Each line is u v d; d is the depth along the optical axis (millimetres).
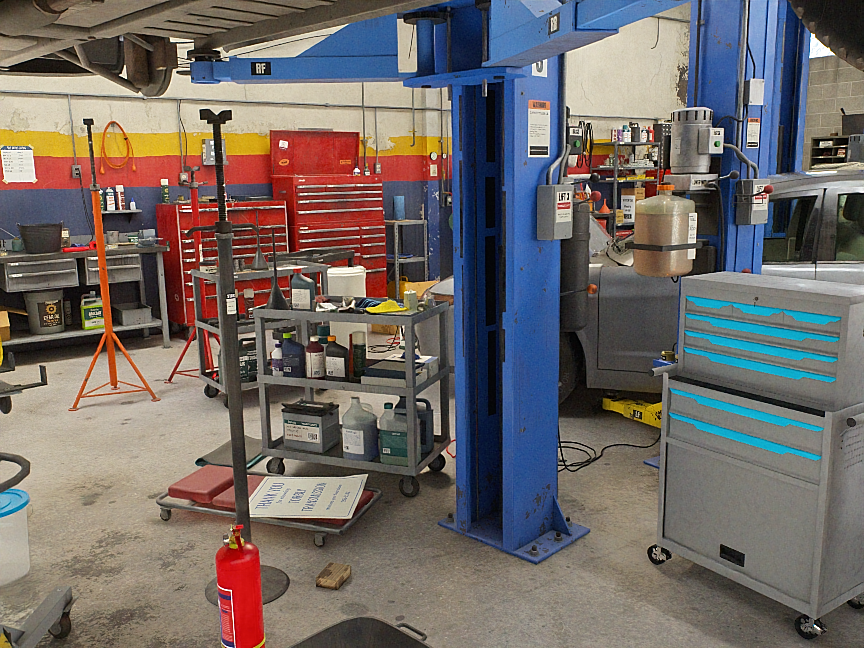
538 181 2868
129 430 4647
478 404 3234
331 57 2752
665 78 11462
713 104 3473
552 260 2991
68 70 3627
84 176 6935
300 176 7722
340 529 3092
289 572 2940
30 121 6622
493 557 3026
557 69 2872
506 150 2770
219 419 4827
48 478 3918
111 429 4672
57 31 2544
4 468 4067
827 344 2362
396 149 8850
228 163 7704
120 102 7028
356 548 3120
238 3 2274
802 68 6046
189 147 7453
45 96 6663
